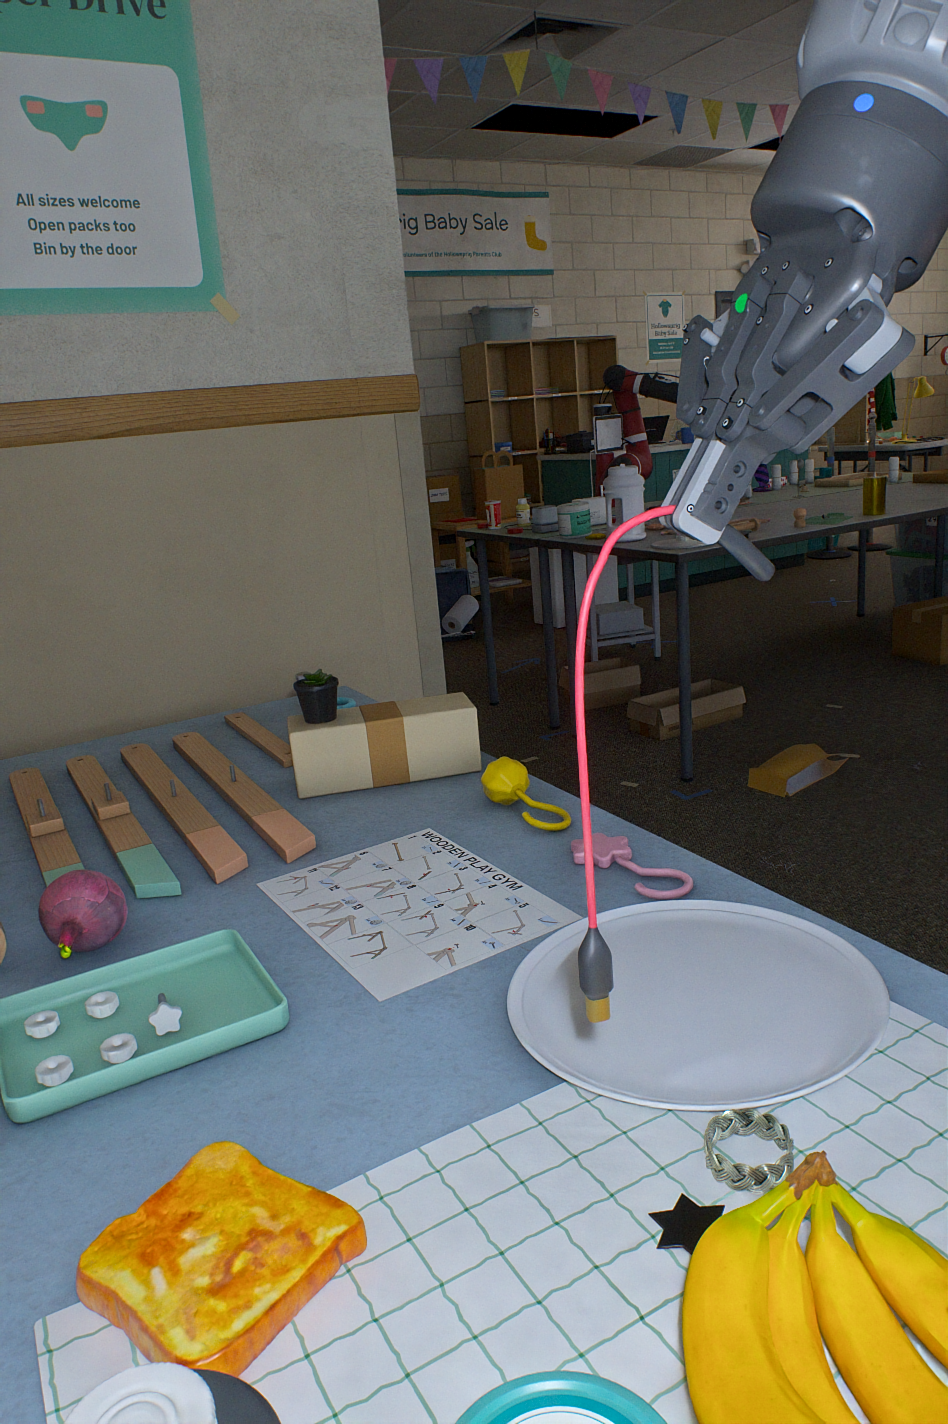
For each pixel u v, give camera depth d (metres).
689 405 0.425
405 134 6.413
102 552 1.654
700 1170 0.565
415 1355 0.466
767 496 4.274
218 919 0.920
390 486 1.883
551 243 7.655
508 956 0.813
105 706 1.710
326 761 1.197
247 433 1.730
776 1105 0.612
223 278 1.653
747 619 5.383
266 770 1.321
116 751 1.464
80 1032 0.752
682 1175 0.563
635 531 3.200
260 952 0.854
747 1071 0.625
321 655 1.888
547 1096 0.640
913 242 0.368
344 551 1.866
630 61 5.390
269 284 1.693
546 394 7.487
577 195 7.693
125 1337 0.488
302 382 1.753
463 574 5.752
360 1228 0.521
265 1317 0.472
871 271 0.360
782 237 0.404
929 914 2.248
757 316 0.403
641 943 0.790
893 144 0.356
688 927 0.809
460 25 4.690
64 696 1.673
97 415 1.597
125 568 1.678
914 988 0.719
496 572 7.712
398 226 1.781
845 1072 0.606
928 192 0.363
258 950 0.858
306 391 1.757
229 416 1.701
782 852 2.622
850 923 2.243
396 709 1.236
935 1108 0.596
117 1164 0.612
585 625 0.407
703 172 8.194
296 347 1.739
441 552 7.357
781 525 3.299
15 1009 0.778
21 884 1.032
